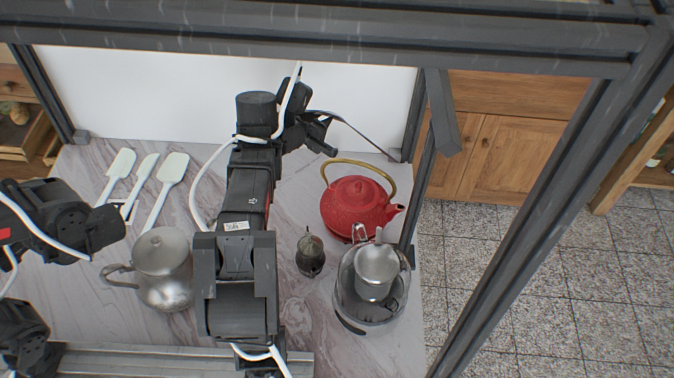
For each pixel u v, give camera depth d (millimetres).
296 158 1234
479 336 594
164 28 279
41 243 732
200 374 873
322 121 896
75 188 1148
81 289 1001
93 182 1161
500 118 1807
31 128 2102
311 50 280
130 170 1181
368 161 1240
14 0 261
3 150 2054
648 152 1958
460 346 619
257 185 644
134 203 1131
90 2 261
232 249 538
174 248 895
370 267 842
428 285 2044
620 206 2338
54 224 690
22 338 769
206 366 882
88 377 868
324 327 978
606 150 338
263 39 279
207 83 1097
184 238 916
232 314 530
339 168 1222
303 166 1220
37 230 653
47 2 261
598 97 324
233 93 1117
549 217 398
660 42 268
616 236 2234
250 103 739
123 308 981
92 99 1145
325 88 1097
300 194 1169
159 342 944
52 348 863
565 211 393
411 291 1033
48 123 2210
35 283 1004
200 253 519
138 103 1150
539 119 1798
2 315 737
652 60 278
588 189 369
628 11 279
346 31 269
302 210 1142
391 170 1226
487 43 273
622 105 304
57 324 956
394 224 1131
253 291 542
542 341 1923
